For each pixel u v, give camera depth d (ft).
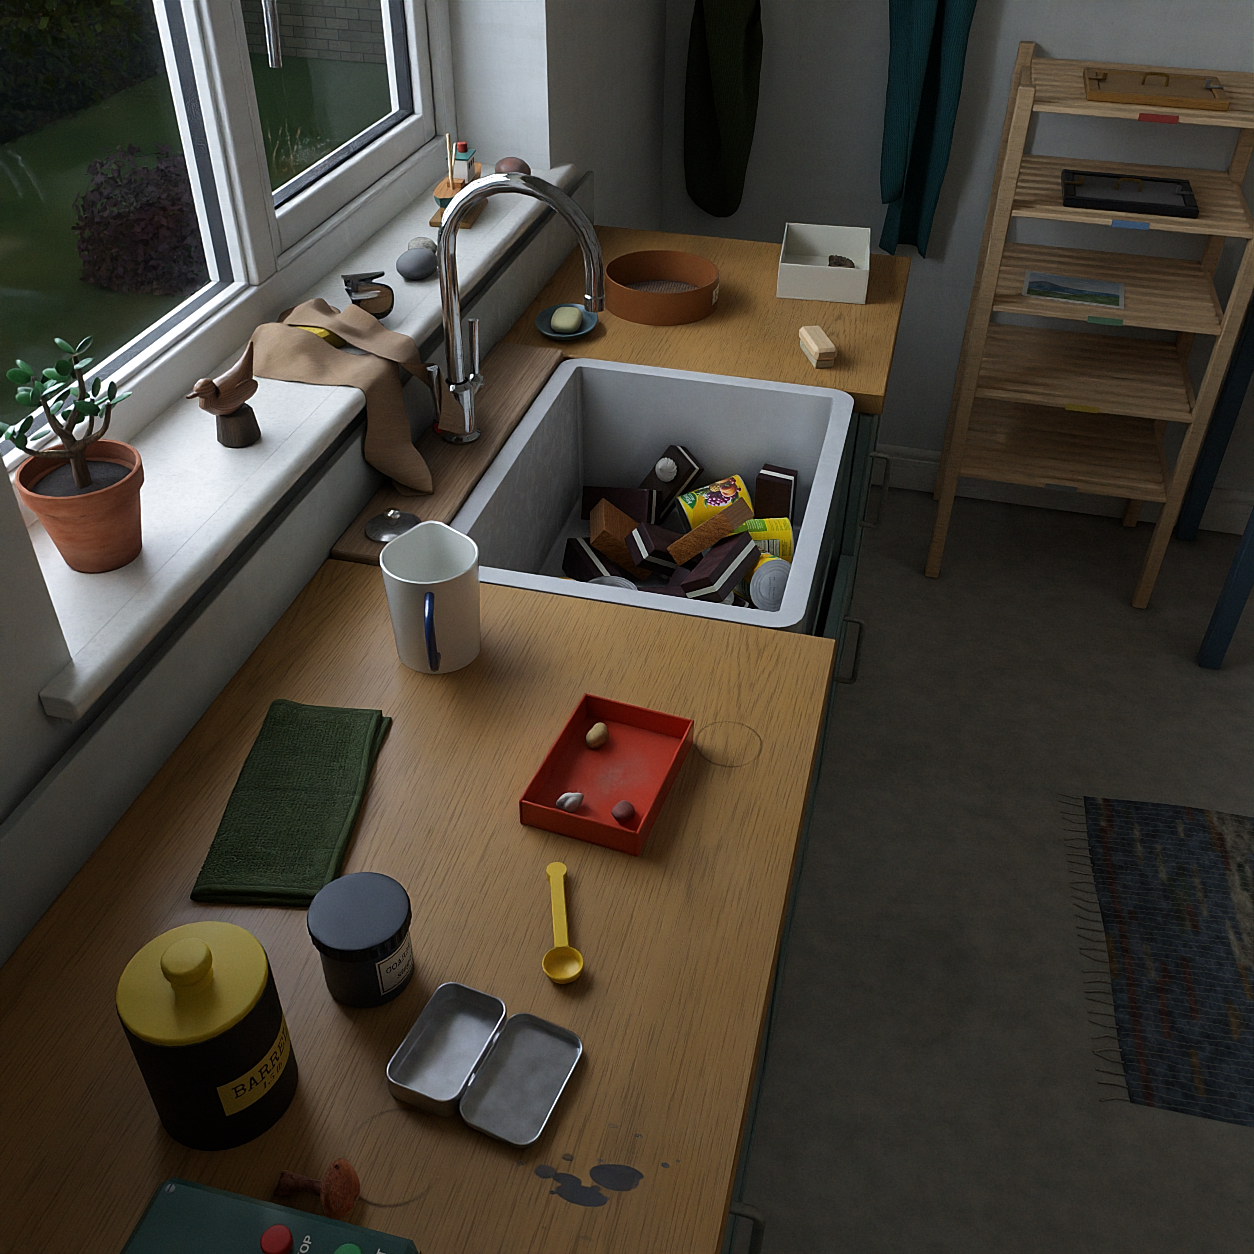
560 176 6.932
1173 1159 5.992
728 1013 3.164
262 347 4.948
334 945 3.000
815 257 7.312
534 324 6.517
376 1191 2.779
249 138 4.928
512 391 5.831
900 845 7.587
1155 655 9.117
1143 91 7.755
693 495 6.126
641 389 6.130
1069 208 8.106
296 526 4.465
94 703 3.624
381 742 3.940
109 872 3.504
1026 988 6.767
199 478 4.274
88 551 3.740
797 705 4.121
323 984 3.216
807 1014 6.613
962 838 7.640
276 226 5.353
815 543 4.899
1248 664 9.050
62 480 3.759
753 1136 5.468
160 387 4.610
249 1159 2.834
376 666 4.250
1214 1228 5.727
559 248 7.087
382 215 6.227
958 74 8.615
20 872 3.252
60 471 3.800
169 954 2.667
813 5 8.855
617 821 3.647
